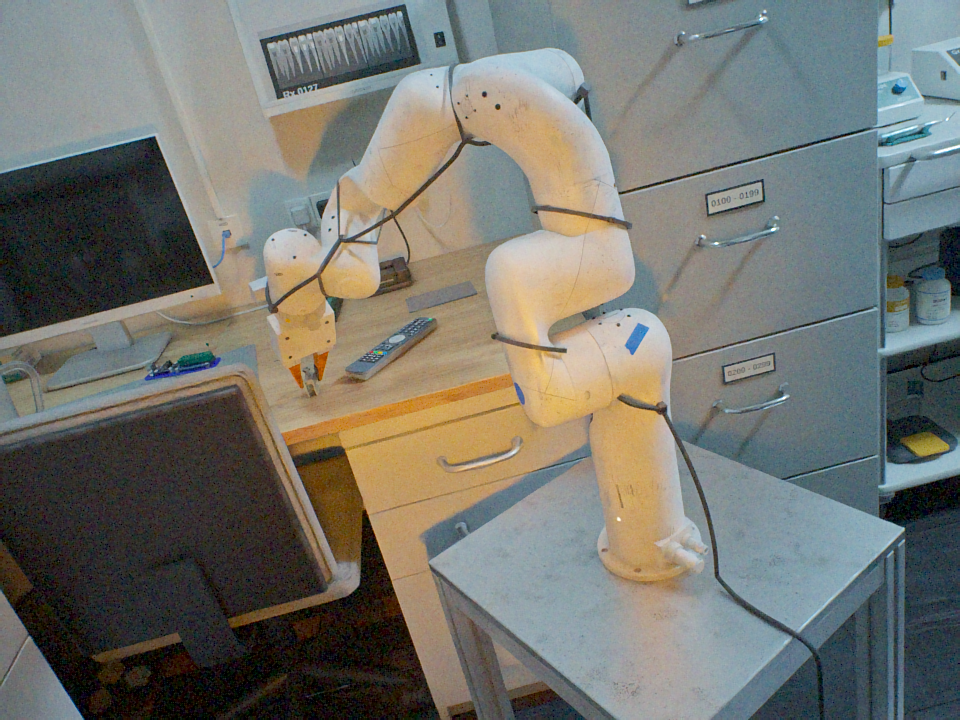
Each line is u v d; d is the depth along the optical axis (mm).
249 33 1538
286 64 1556
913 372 2032
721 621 829
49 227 1507
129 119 1625
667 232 1213
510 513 1077
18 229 1501
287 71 1559
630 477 858
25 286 1547
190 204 1710
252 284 1143
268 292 1087
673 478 879
